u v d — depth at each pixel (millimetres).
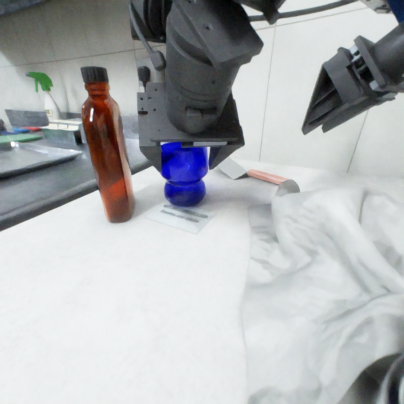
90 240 287
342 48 264
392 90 270
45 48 991
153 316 186
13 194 401
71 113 1030
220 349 161
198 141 236
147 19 168
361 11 466
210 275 227
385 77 251
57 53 966
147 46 179
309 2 498
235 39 135
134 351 161
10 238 295
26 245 280
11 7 968
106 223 324
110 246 274
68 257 257
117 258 254
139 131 242
